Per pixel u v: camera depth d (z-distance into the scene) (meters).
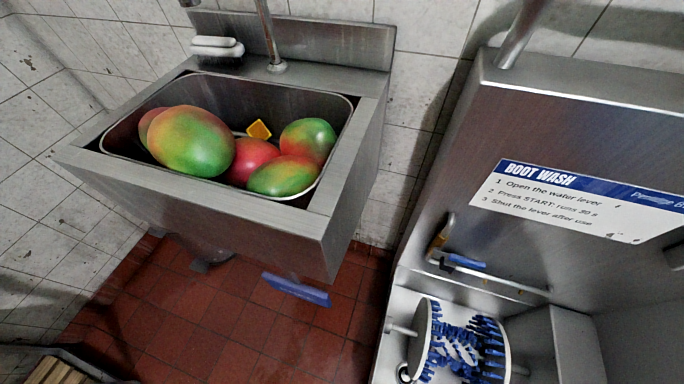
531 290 0.613
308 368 0.893
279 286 0.533
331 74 0.420
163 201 0.302
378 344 0.757
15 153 0.674
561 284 0.600
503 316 0.901
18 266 0.735
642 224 0.373
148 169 0.298
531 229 0.471
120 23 0.530
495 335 0.705
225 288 1.070
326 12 0.387
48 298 0.828
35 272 0.778
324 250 0.263
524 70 0.301
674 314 0.555
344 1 0.366
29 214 0.733
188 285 1.081
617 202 0.357
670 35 0.281
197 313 1.012
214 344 0.944
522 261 0.573
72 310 0.909
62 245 0.834
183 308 1.024
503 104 0.301
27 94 0.668
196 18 0.449
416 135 0.525
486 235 0.536
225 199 0.268
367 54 0.406
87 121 0.819
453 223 0.499
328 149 0.372
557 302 0.685
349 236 0.427
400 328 0.779
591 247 0.457
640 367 0.597
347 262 1.127
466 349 0.712
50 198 0.773
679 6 0.260
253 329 0.973
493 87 0.289
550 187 0.376
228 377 0.881
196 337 0.959
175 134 0.281
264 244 0.310
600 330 0.729
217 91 0.459
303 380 0.872
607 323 0.713
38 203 0.748
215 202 0.266
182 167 0.292
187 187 0.279
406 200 0.725
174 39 0.521
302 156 0.350
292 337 0.954
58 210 0.801
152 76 0.639
